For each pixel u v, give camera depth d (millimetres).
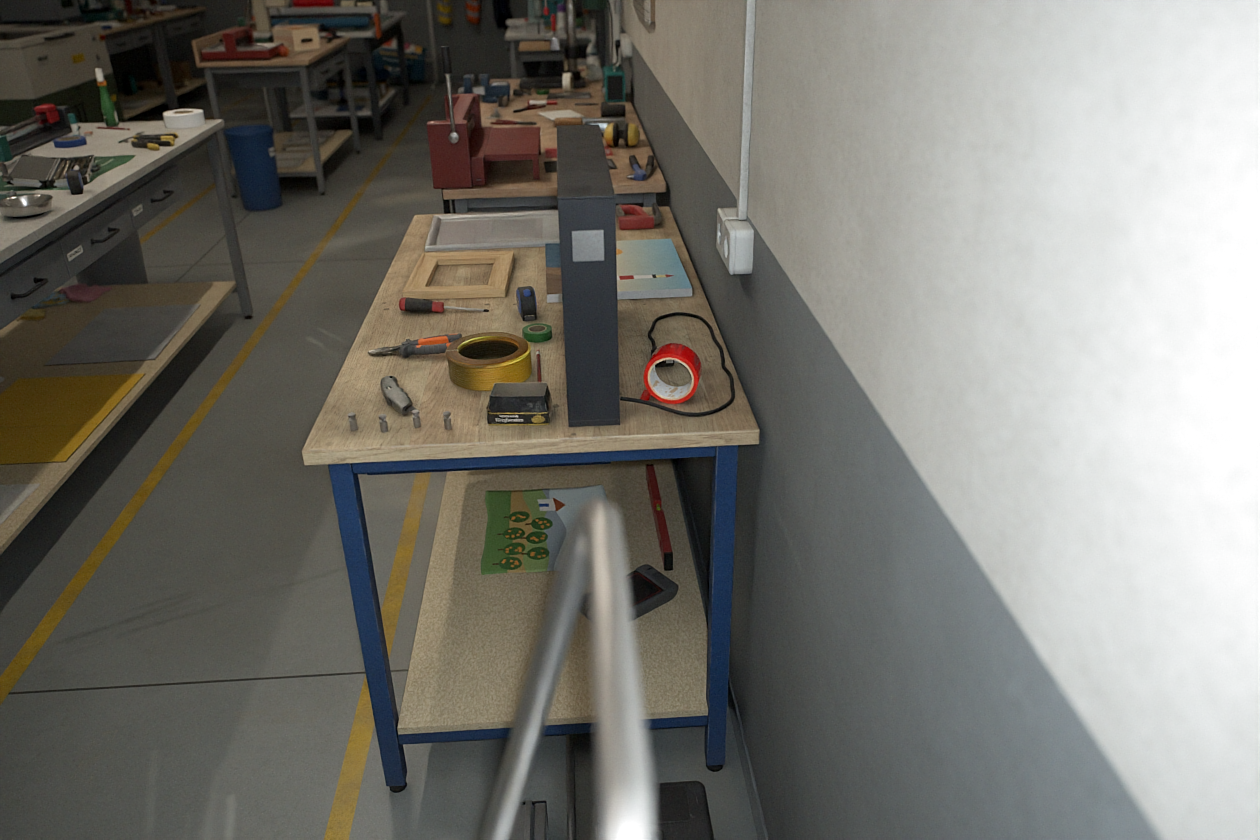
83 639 2488
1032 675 717
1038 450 692
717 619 1880
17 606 2614
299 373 3957
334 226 5896
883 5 979
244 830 1954
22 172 3122
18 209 2726
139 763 2115
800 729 1515
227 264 5259
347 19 7836
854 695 1198
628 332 2061
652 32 3410
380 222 5964
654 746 2137
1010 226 720
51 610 2596
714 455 1716
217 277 5065
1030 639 717
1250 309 469
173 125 3979
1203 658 517
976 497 803
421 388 1826
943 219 847
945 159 837
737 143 1837
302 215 6135
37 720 2235
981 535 797
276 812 1992
